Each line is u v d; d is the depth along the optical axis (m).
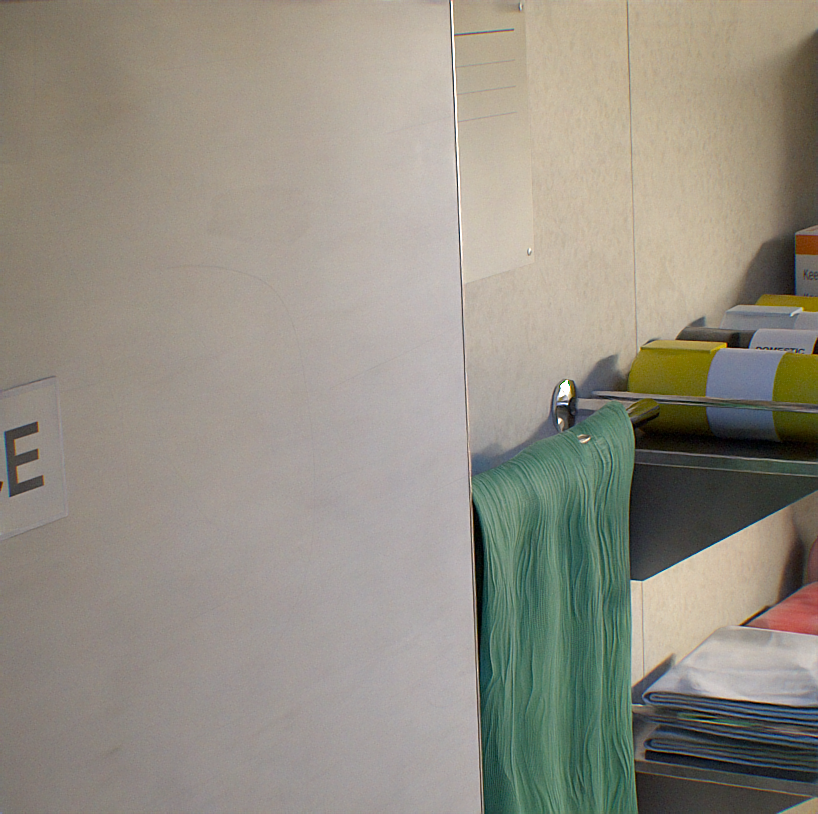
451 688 1.233
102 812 0.953
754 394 1.711
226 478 1.023
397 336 1.156
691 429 1.758
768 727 1.732
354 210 1.110
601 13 1.740
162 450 0.977
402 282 1.158
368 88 1.115
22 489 0.889
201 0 0.982
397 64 1.139
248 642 1.048
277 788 1.078
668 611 1.937
